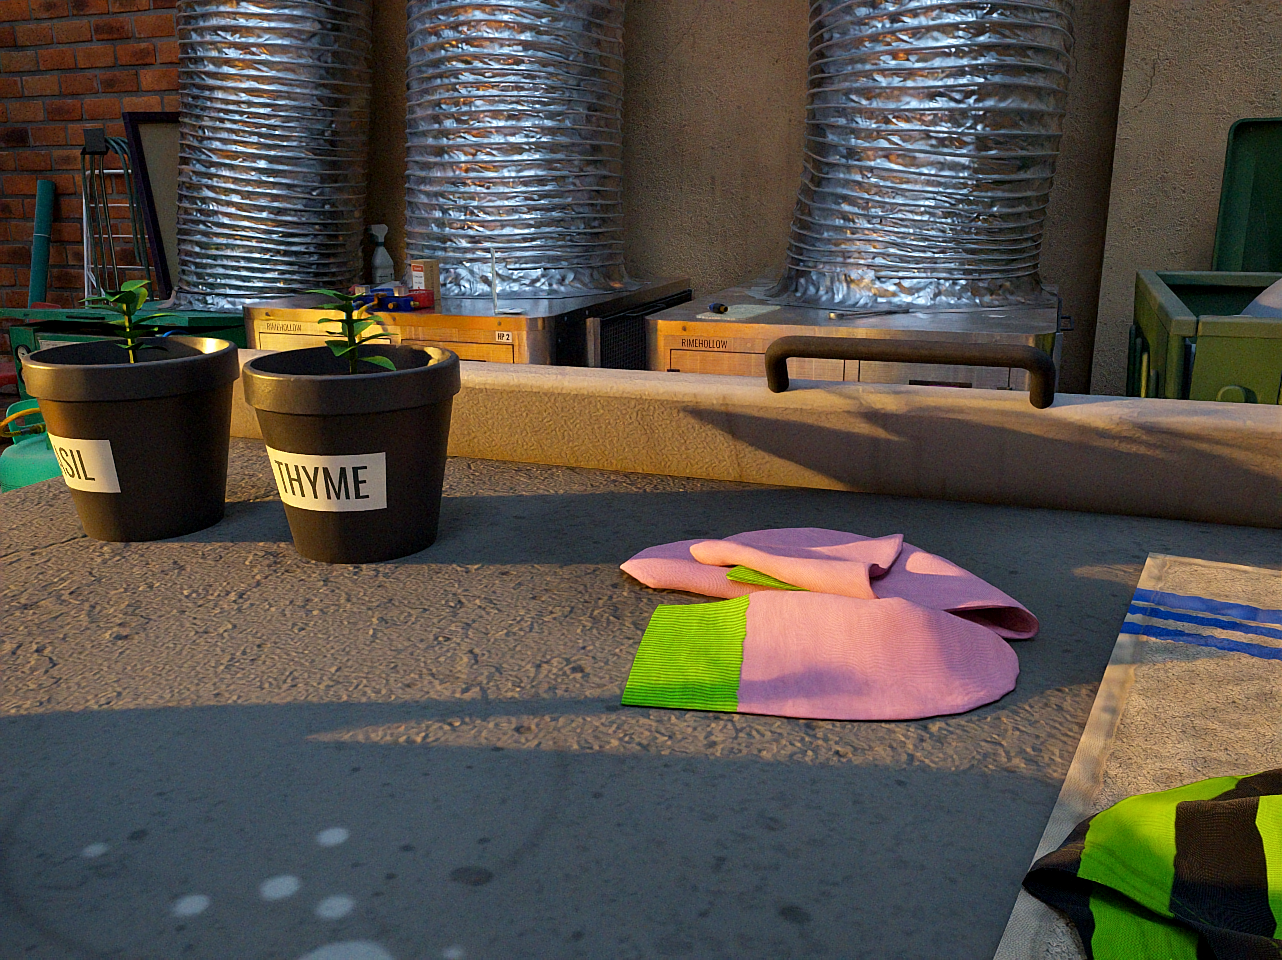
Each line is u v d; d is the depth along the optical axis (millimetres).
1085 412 557
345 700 389
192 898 283
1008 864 293
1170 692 380
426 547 550
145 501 556
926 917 272
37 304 4422
